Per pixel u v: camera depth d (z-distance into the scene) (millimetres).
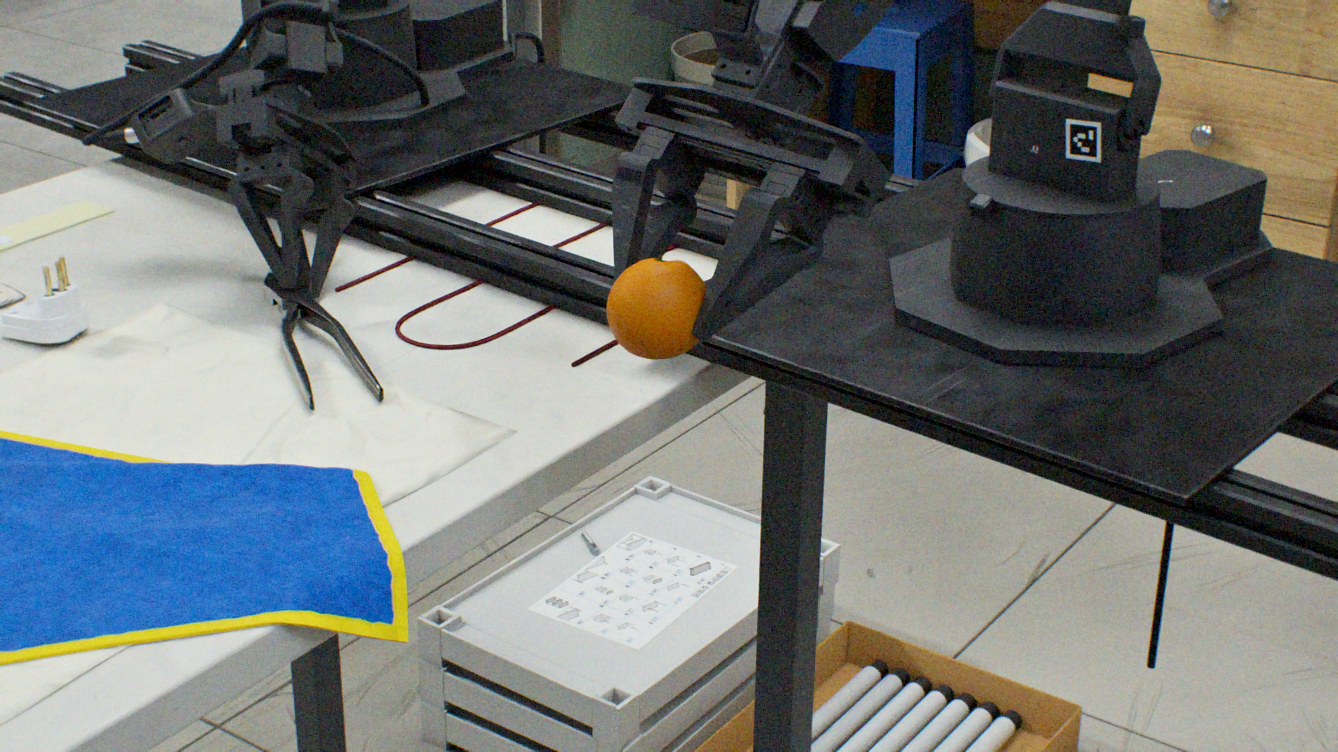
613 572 2206
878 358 1166
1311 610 2412
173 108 1336
